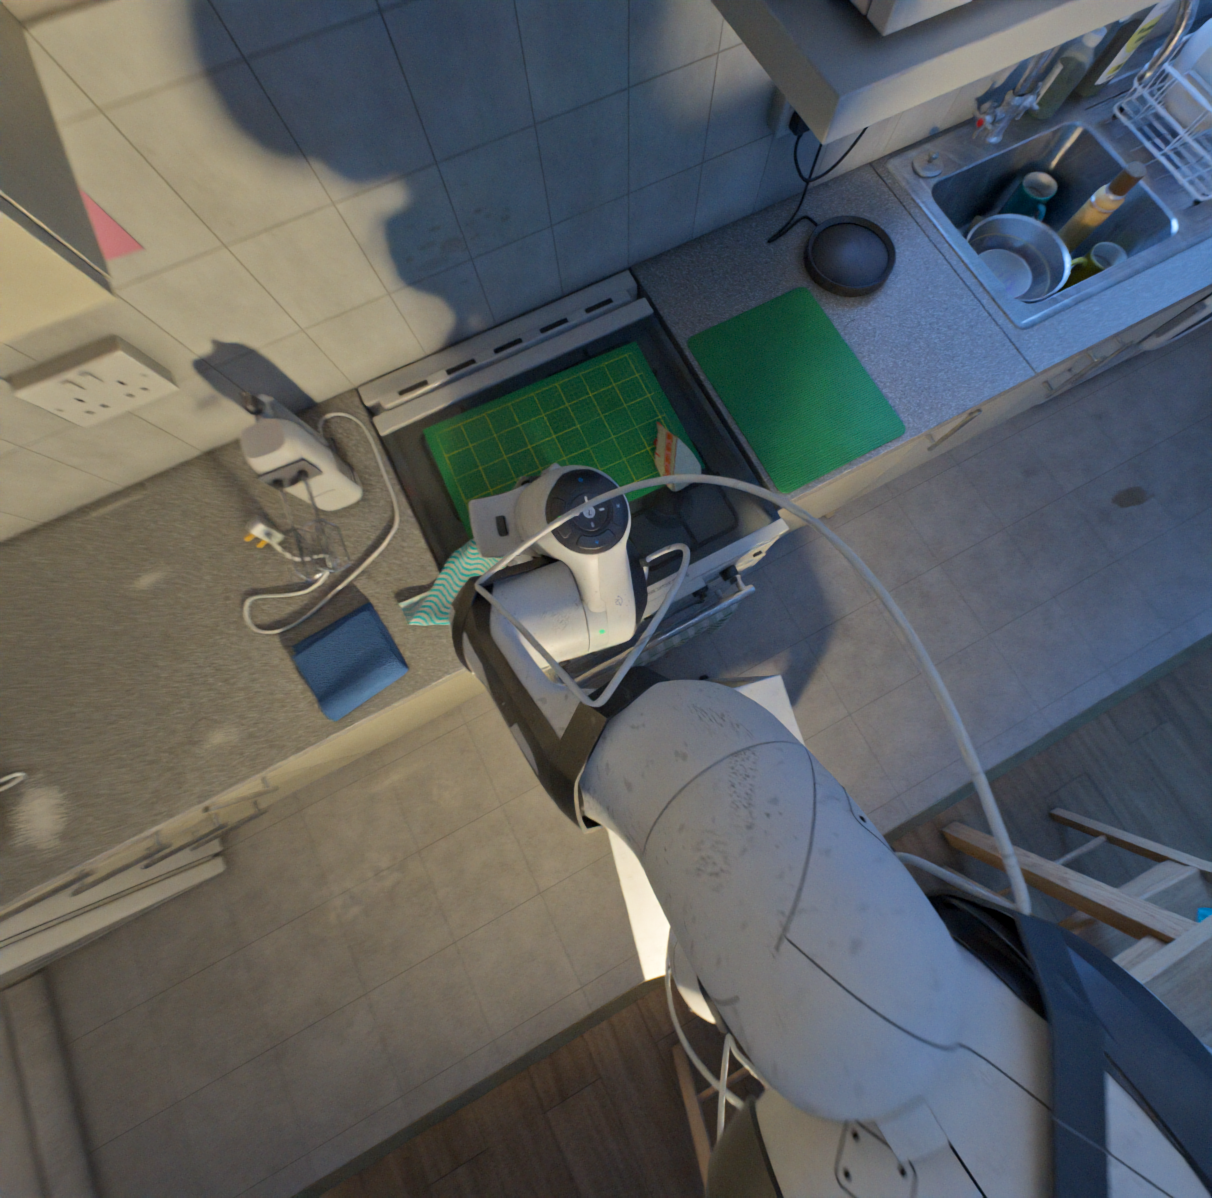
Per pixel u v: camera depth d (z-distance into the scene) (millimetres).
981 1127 166
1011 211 1158
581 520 376
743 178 912
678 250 981
